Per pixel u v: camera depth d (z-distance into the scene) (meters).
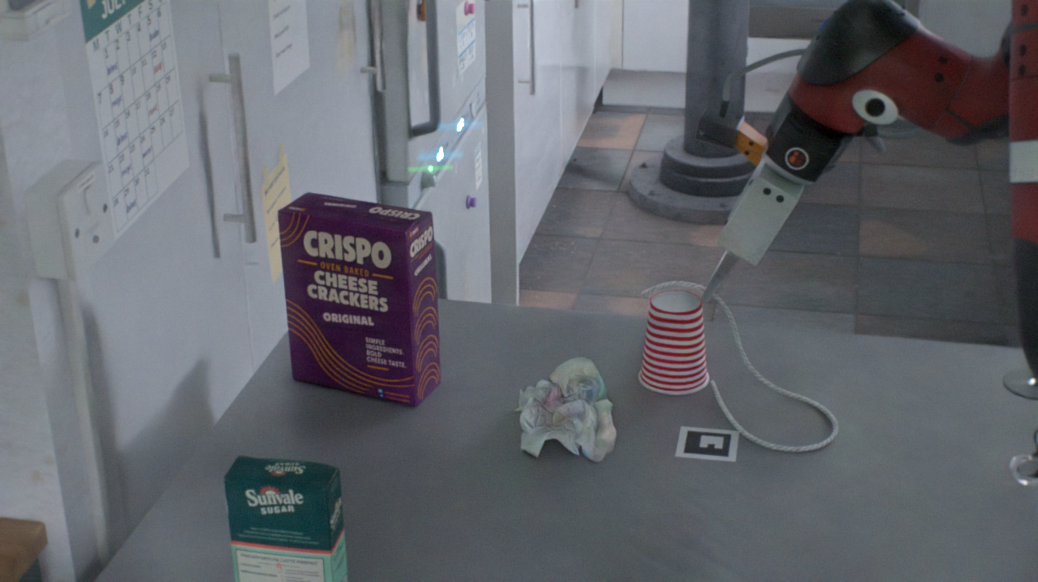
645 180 4.682
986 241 4.365
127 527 1.777
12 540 1.561
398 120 2.624
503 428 1.730
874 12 1.545
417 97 2.674
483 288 3.312
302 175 2.280
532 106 3.985
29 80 1.453
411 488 1.625
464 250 3.110
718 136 1.658
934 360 1.852
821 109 1.588
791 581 1.473
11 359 1.517
